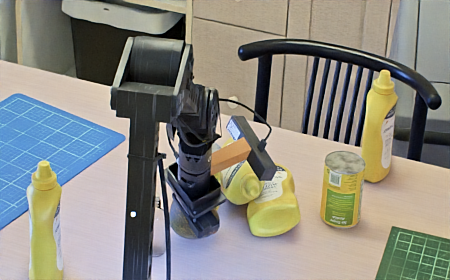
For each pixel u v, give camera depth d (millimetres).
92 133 2352
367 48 3196
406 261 2042
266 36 3288
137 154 1406
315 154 2339
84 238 2048
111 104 1400
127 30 3554
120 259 2002
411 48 2700
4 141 2305
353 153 2136
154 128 1396
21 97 2462
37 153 2274
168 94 1391
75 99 2475
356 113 3284
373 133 2212
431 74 2685
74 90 2508
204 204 1973
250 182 2051
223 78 3389
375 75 3219
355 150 2362
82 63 3668
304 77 3297
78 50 3653
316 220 2139
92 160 2264
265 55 2604
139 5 3754
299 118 3353
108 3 3538
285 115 3365
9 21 3660
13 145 2294
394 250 2068
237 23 3304
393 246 2078
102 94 2501
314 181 2253
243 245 2058
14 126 2357
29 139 2317
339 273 2005
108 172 2237
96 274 1962
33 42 3660
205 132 1898
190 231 2023
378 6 3138
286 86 3327
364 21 3175
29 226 2069
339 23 3197
